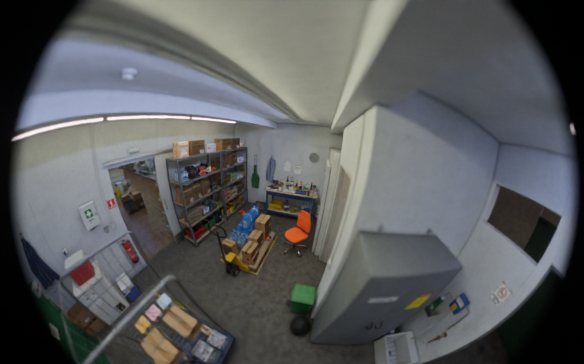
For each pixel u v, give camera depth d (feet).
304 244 10.423
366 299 1.842
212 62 1.601
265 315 4.789
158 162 6.017
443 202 2.148
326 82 2.697
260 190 15.484
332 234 7.811
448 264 1.414
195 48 1.089
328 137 12.266
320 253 8.871
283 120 10.808
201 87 2.739
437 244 2.060
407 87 1.078
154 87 1.791
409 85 1.013
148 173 19.303
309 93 3.694
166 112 2.753
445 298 1.990
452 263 1.392
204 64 1.485
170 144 6.814
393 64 0.780
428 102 1.660
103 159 2.424
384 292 1.710
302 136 12.754
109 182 2.918
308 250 9.794
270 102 4.627
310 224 9.117
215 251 8.339
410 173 2.236
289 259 8.800
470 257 1.722
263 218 9.865
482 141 1.301
